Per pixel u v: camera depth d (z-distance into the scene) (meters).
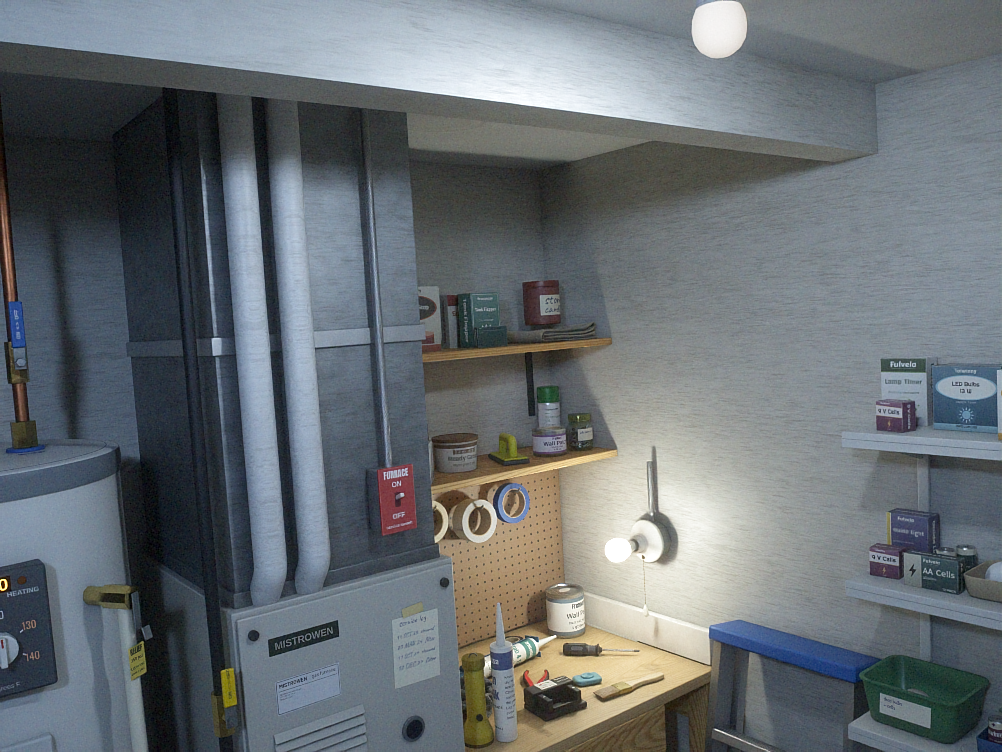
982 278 1.606
